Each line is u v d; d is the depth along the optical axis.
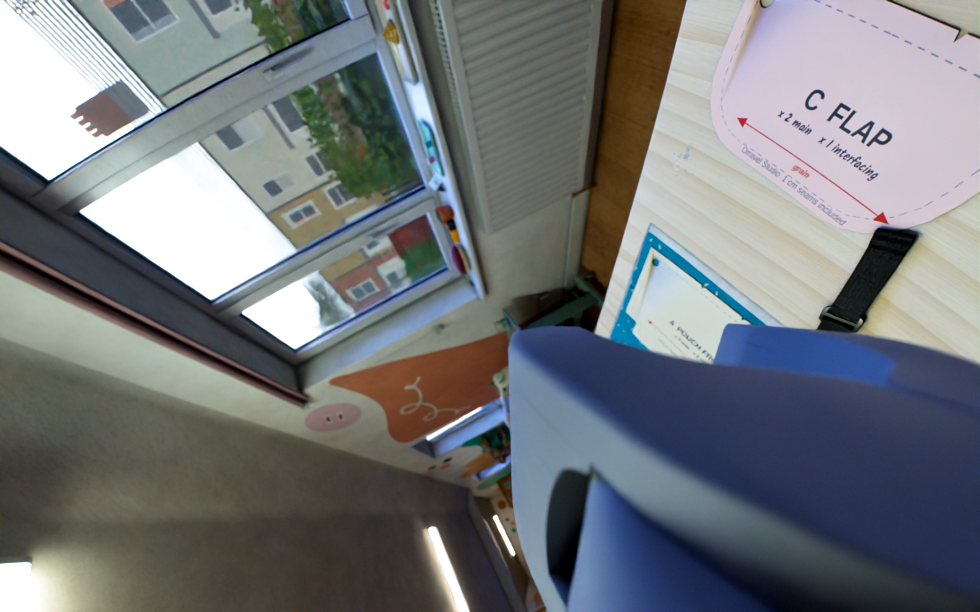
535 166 1.287
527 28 0.877
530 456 0.072
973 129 0.121
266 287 1.478
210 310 1.452
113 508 1.208
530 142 1.193
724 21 0.190
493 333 2.399
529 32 0.891
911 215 0.158
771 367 0.080
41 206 0.890
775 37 0.171
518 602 6.520
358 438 2.773
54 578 0.945
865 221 0.180
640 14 0.917
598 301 1.950
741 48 0.190
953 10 0.109
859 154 0.166
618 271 0.461
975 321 0.152
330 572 2.232
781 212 0.225
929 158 0.140
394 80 1.082
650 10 0.884
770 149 0.209
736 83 0.205
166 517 1.398
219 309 1.470
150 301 1.168
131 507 1.272
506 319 2.045
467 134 1.060
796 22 0.158
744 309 0.299
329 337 1.933
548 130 1.179
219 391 1.586
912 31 0.122
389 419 2.755
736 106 0.213
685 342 0.403
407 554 3.507
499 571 6.864
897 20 0.124
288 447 2.227
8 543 0.884
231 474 1.765
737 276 0.289
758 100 0.199
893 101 0.141
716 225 0.282
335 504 2.681
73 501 1.088
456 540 5.510
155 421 1.407
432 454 4.405
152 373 1.316
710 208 0.278
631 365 0.053
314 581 2.045
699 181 0.274
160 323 1.149
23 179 0.813
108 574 1.090
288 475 2.196
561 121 1.172
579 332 0.082
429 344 2.128
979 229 0.135
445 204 1.512
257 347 1.725
